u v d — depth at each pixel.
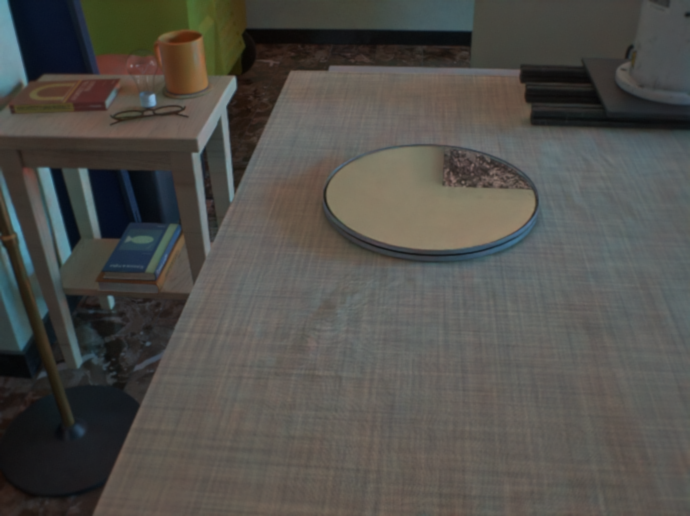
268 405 0.496
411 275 0.616
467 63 3.103
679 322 0.559
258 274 0.621
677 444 0.460
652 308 0.574
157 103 1.351
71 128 1.269
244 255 0.645
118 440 1.394
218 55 2.442
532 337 0.548
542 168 0.768
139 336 1.679
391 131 0.849
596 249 0.643
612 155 0.791
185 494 0.437
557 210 0.698
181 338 0.555
